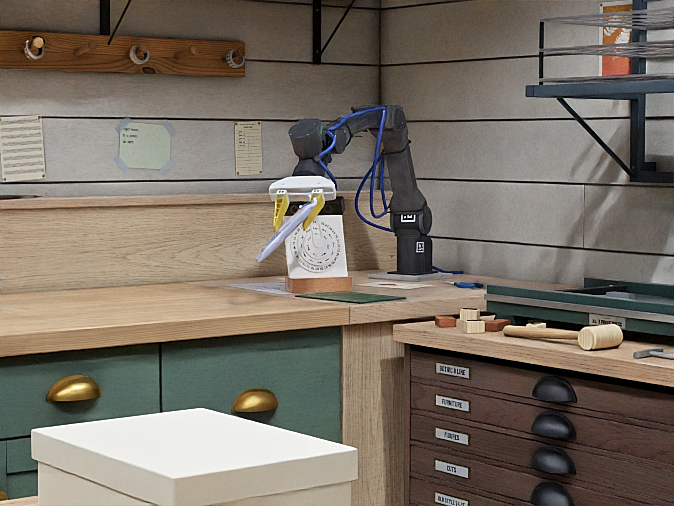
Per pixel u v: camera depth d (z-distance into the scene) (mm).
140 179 3338
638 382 2646
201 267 3331
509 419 2668
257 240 3420
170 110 3375
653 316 2556
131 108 3313
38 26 3165
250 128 3510
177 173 3397
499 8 3397
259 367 2738
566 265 3265
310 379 2812
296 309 2766
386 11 3712
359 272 3559
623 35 3108
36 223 3078
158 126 3357
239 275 3395
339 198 2924
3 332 2421
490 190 3445
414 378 2872
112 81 3280
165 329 2581
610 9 3134
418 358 2858
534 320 2942
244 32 3487
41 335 2436
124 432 1304
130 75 3307
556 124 3271
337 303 2871
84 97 3241
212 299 2939
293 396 2790
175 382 2629
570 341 2632
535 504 2629
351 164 3704
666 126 3031
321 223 3117
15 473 2457
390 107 3184
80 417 2517
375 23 3725
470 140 3491
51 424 2485
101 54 3239
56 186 3212
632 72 3018
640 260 3099
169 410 2624
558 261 3284
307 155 2905
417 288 3172
